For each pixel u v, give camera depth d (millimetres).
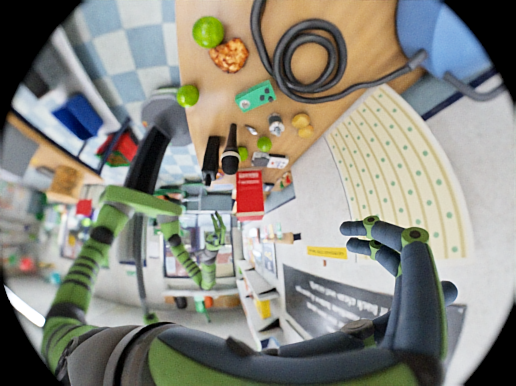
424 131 79
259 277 1377
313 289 516
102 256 184
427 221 92
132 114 583
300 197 513
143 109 469
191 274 591
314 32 74
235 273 2672
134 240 479
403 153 130
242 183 547
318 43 89
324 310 408
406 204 134
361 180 240
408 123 103
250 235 2030
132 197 357
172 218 628
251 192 539
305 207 478
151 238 2090
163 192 2195
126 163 847
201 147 383
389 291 184
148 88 454
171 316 1512
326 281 445
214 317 1820
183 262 607
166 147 798
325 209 371
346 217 288
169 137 816
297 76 171
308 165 454
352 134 246
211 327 1479
